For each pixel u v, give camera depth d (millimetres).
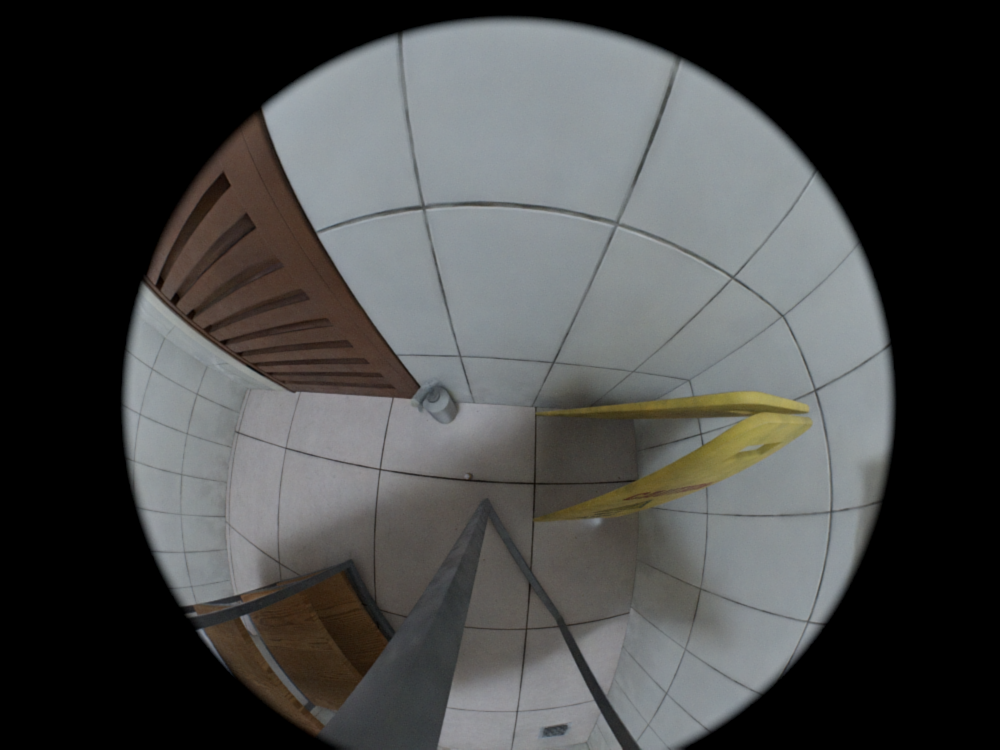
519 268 229
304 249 154
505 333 356
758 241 102
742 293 179
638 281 222
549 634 456
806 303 115
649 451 612
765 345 225
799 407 90
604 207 144
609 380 500
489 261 221
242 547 392
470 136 89
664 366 409
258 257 136
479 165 116
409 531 561
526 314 308
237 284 169
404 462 635
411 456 643
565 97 52
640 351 370
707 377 392
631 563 549
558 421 711
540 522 597
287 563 437
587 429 707
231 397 558
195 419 324
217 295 163
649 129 59
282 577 405
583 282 240
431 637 53
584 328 328
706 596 244
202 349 273
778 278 124
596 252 196
